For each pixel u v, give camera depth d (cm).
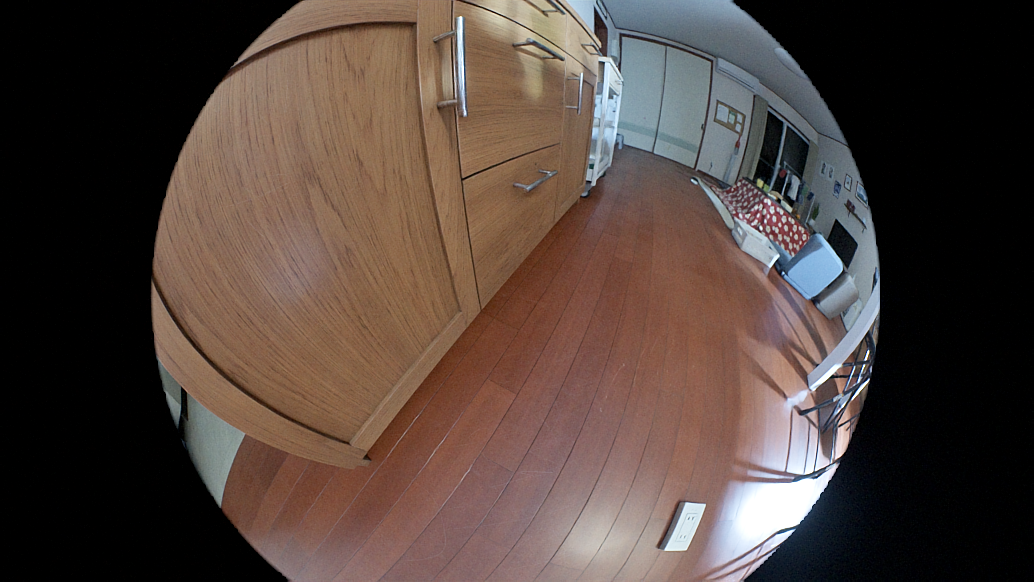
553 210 72.3
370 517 23.1
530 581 16.5
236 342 8.6
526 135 39.5
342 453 22.9
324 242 16.5
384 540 19.9
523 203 50.9
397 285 28.1
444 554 20.5
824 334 40.7
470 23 13.9
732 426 33.2
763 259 84.8
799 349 41.8
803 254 52.0
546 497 30.5
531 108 36.3
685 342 53.0
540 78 33.3
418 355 37.4
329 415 21.2
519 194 47.5
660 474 30.5
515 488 32.0
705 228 105.5
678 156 274.7
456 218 32.8
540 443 38.4
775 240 106.6
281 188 10.2
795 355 40.8
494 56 21.2
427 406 43.1
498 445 38.1
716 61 98.8
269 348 12.6
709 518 18.1
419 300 33.2
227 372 7.2
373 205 20.3
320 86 7.9
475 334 56.4
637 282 69.8
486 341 55.0
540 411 43.1
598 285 68.6
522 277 70.9
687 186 171.9
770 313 58.0
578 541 23.0
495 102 27.5
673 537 17.4
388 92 14.3
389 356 30.6
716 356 48.5
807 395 26.4
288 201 11.4
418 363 36.8
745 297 65.0
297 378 16.2
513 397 45.3
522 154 43.3
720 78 122.7
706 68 126.3
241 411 7.8
